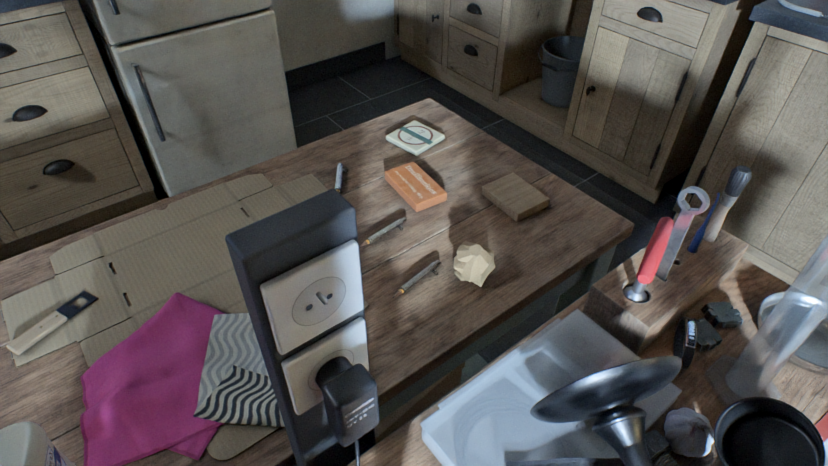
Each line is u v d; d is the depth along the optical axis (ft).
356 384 1.519
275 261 1.276
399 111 4.103
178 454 2.101
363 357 1.712
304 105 9.444
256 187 3.375
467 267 2.679
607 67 6.877
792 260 5.832
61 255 2.923
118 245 2.981
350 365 1.602
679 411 1.898
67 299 2.687
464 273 2.681
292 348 1.454
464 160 3.607
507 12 7.858
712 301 2.423
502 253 2.937
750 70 5.363
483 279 2.702
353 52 10.217
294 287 1.324
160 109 6.454
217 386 2.275
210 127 6.984
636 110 6.792
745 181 2.190
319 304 1.421
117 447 2.115
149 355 2.376
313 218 1.319
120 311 2.628
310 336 1.475
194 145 6.983
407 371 2.379
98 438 2.142
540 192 3.237
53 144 6.053
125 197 6.924
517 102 8.573
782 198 5.650
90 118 6.145
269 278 1.294
